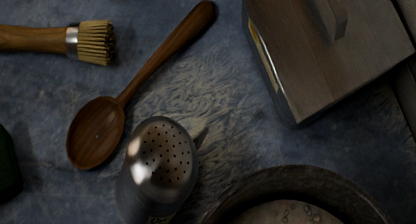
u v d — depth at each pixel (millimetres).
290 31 540
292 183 451
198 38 648
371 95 635
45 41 610
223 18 657
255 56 629
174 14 656
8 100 618
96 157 598
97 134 610
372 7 552
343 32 535
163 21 653
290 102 518
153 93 626
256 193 458
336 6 518
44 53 636
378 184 604
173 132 509
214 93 629
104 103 612
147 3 659
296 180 445
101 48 598
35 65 631
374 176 607
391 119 627
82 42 600
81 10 654
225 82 633
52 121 612
